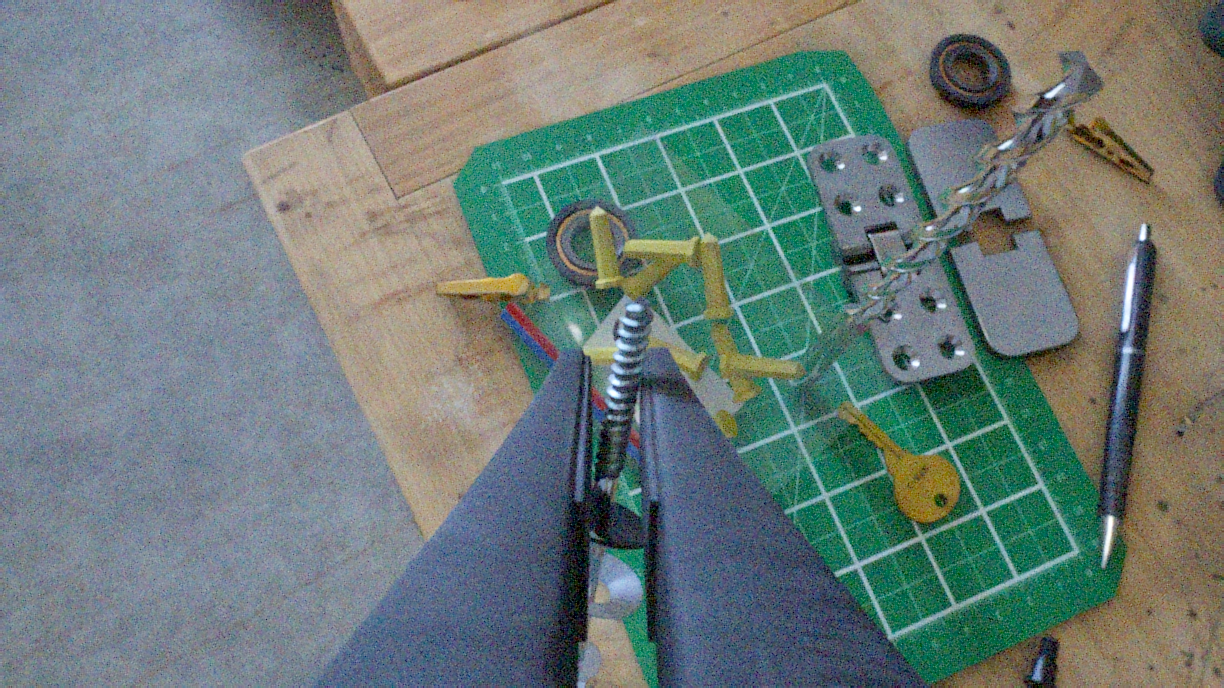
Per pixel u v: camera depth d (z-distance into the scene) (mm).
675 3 390
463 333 333
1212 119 395
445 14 379
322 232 342
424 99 364
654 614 124
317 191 347
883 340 333
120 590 1069
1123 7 411
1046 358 350
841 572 313
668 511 112
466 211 346
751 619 93
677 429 129
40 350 1154
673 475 118
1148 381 350
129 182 1241
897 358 341
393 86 366
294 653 1062
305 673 1056
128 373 1154
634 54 380
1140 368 341
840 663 87
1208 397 340
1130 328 347
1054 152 382
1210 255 371
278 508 1115
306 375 1173
